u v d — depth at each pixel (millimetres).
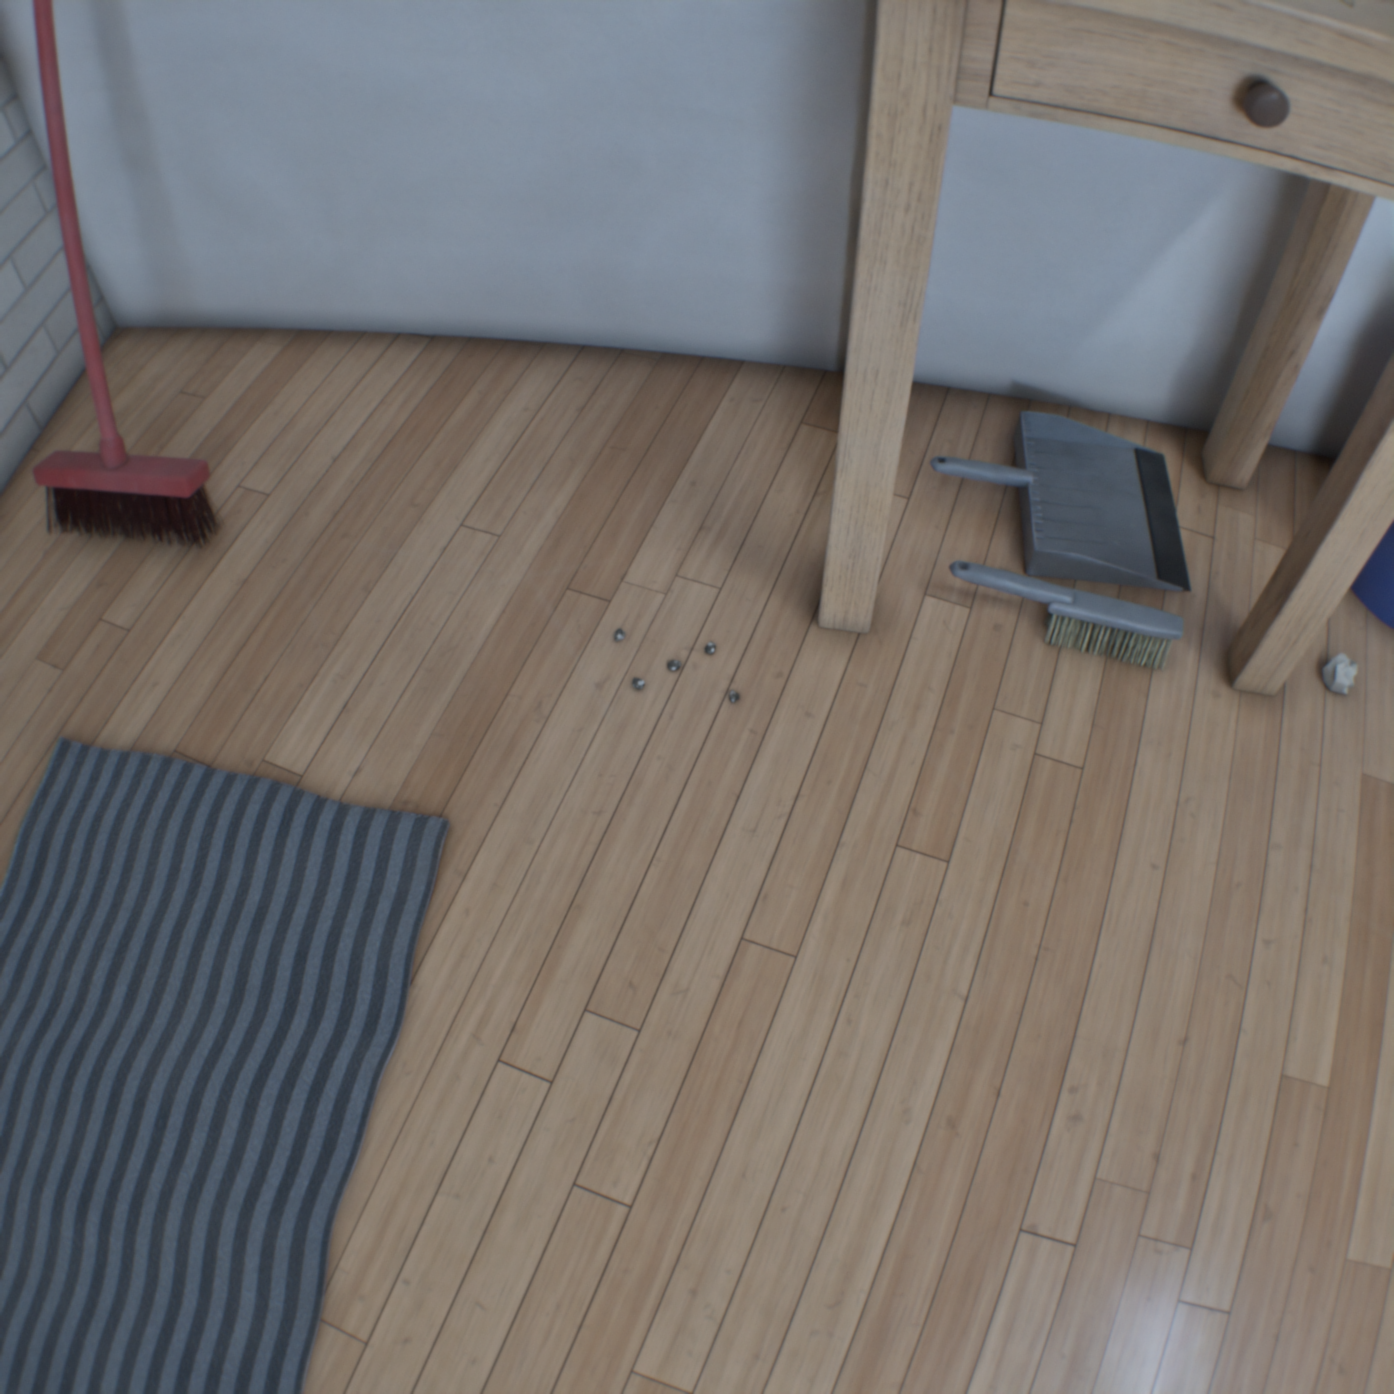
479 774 1180
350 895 1098
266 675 1253
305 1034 1017
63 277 1471
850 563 1171
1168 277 1265
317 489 1412
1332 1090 967
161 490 1285
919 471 1410
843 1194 942
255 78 1221
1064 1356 850
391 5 1120
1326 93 633
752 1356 863
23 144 1292
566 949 1074
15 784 1175
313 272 1502
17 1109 961
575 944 1077
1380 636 1266
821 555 1335
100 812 1149
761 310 1449
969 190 1228
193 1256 893
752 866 1120
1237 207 1154
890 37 677
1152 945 1062
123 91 1243
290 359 1562
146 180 1376
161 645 1280
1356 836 1118
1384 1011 1007
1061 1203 928
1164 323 1326
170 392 1537
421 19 1135
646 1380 852
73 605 1319
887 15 663
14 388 1420
